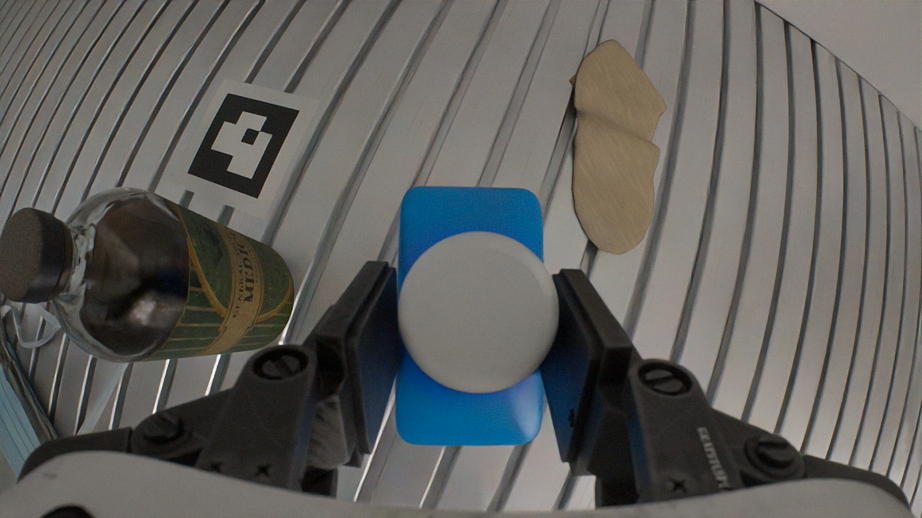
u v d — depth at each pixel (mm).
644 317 251
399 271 112
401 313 78
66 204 260
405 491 232
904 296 257
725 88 287
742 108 279
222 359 249
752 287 255
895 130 286
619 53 271
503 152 269
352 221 259
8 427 221
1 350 229
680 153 270
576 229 260
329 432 61
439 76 276
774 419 239
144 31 289
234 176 263
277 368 60
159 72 279
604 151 259
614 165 263
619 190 262
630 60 269
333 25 298
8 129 274
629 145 254
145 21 290
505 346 76
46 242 82
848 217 266
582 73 272
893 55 244
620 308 252
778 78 287
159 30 288
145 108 273
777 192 267
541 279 78
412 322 77
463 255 79
